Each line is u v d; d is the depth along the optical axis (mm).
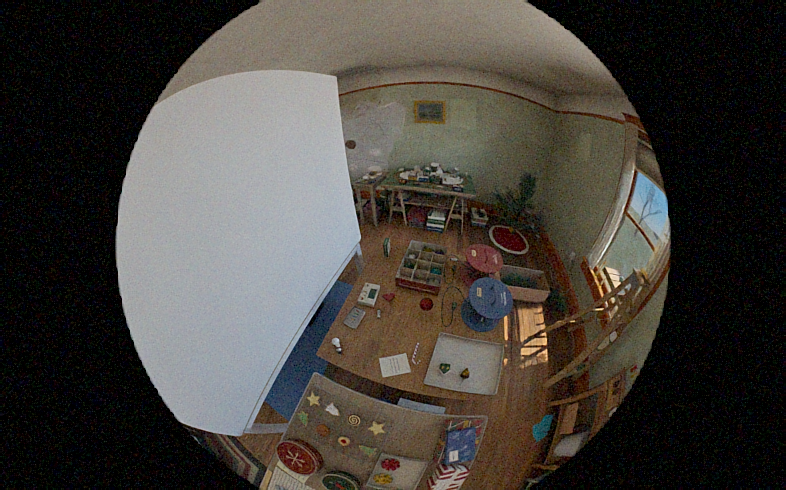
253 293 397
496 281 710
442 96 1838
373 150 2816
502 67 962
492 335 639
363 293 857
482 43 577
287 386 765
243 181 312
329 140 604
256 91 214
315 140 530
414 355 615
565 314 1144
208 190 213
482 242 2243
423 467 193
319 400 436
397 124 2378
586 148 781
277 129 356
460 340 649
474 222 2534
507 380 869
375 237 2457
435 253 1029
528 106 1366
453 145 2339
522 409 595
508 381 858
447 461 177
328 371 1086
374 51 1042
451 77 1558
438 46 867
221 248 282
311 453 194
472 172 2522
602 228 710
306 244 627
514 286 1493
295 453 168
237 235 330
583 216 1089
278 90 280
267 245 443
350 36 631
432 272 905
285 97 319
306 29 331
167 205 100
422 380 531
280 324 511
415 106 2063
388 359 614
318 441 268
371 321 764
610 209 582
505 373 925
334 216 778
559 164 1503
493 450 368
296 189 519
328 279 811
